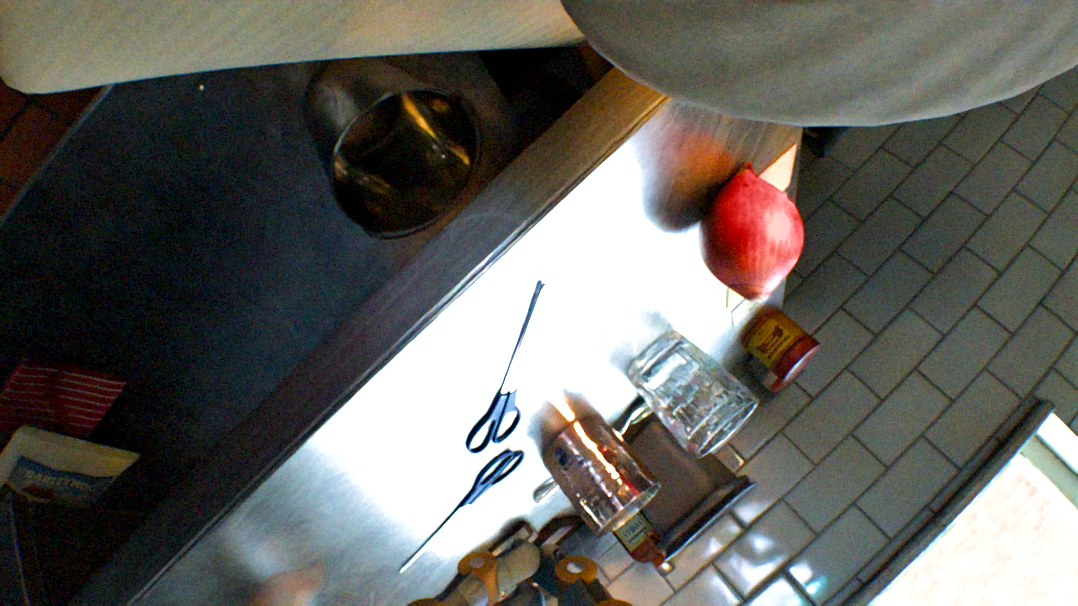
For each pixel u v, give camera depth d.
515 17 0.230
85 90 0.801
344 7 0.184
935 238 0.872
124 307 0.893
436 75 0.976
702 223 0.370
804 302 0.921
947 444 0.762
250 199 0.916
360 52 0.210
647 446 0.690
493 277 0.288
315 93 0.812
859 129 0.992
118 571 0.304
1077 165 0.809
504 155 1.213
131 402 1.029
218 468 0.301
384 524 0.419
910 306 0.852
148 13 0.147
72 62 0.145
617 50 0.065
